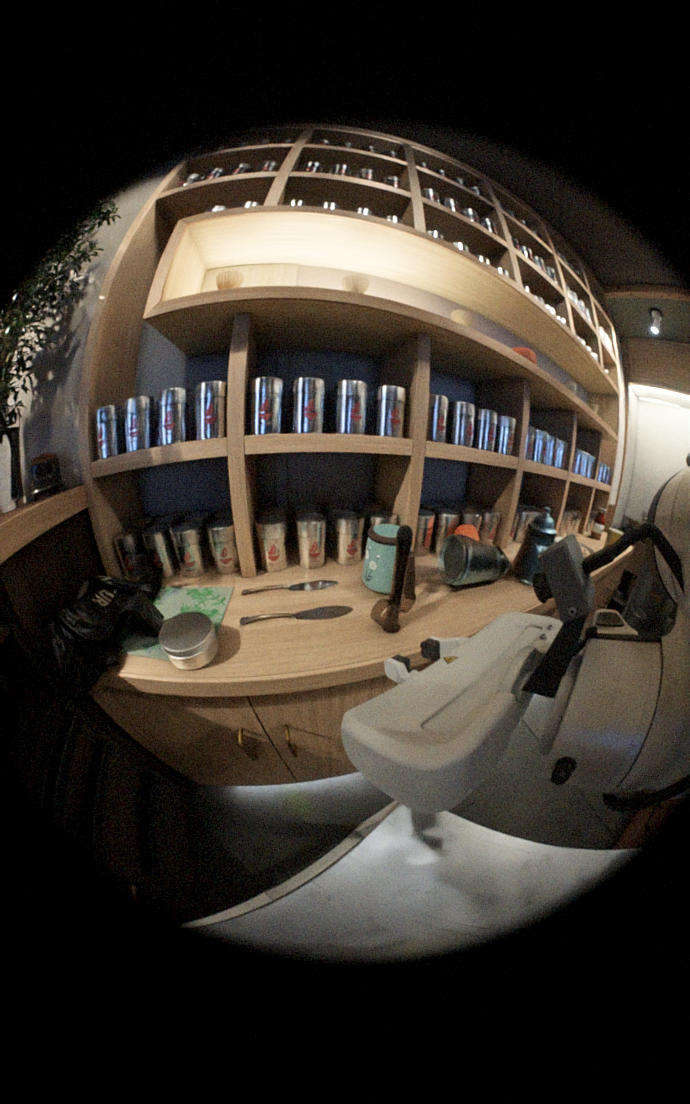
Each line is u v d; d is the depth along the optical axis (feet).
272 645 1.022
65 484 0.910
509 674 0.345
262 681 0.842
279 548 1.583
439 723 0.315
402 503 1.748
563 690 0.246
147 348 1.141
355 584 1.546
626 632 0.230
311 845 1.071
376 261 1.093
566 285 1.143
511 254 0.928
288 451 1.321
